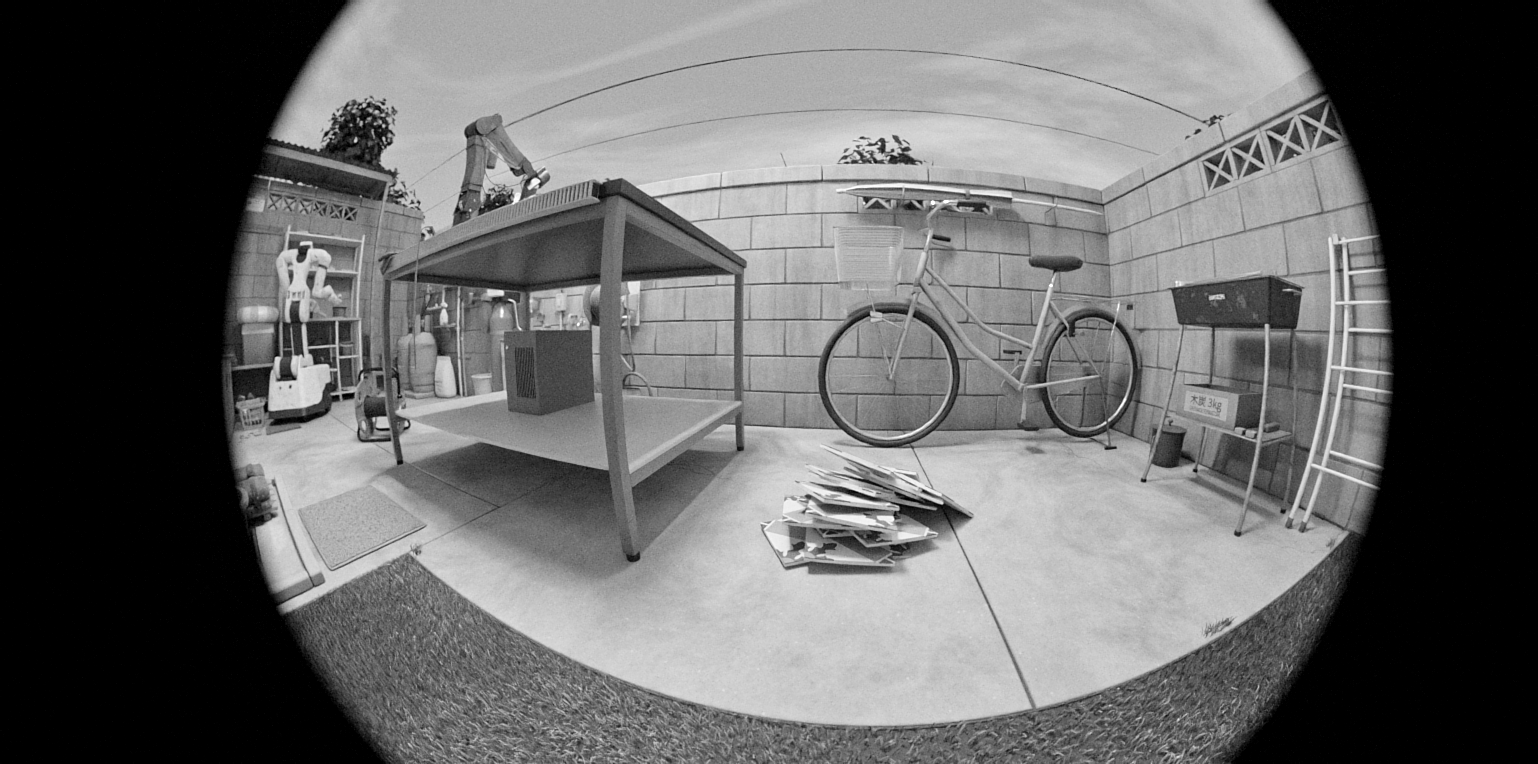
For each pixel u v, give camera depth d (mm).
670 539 817
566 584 567
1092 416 1777
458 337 2279
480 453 1189
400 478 768
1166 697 209
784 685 406
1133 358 1427
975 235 1801
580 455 761
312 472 502
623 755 238
